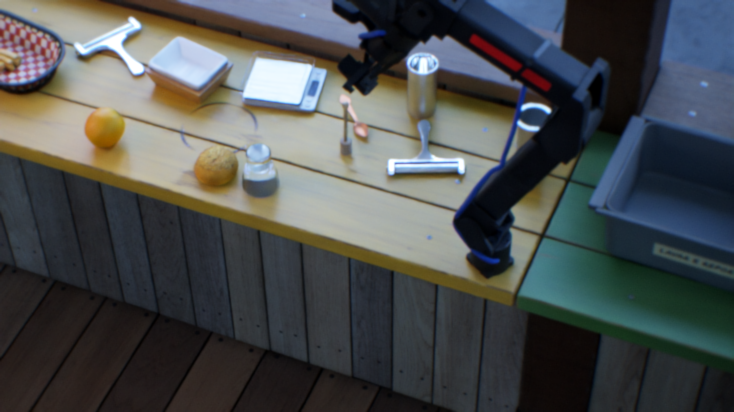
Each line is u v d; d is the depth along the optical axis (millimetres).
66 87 2640
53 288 3604
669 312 2235
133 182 2490
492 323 3008
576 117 1950
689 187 2385
